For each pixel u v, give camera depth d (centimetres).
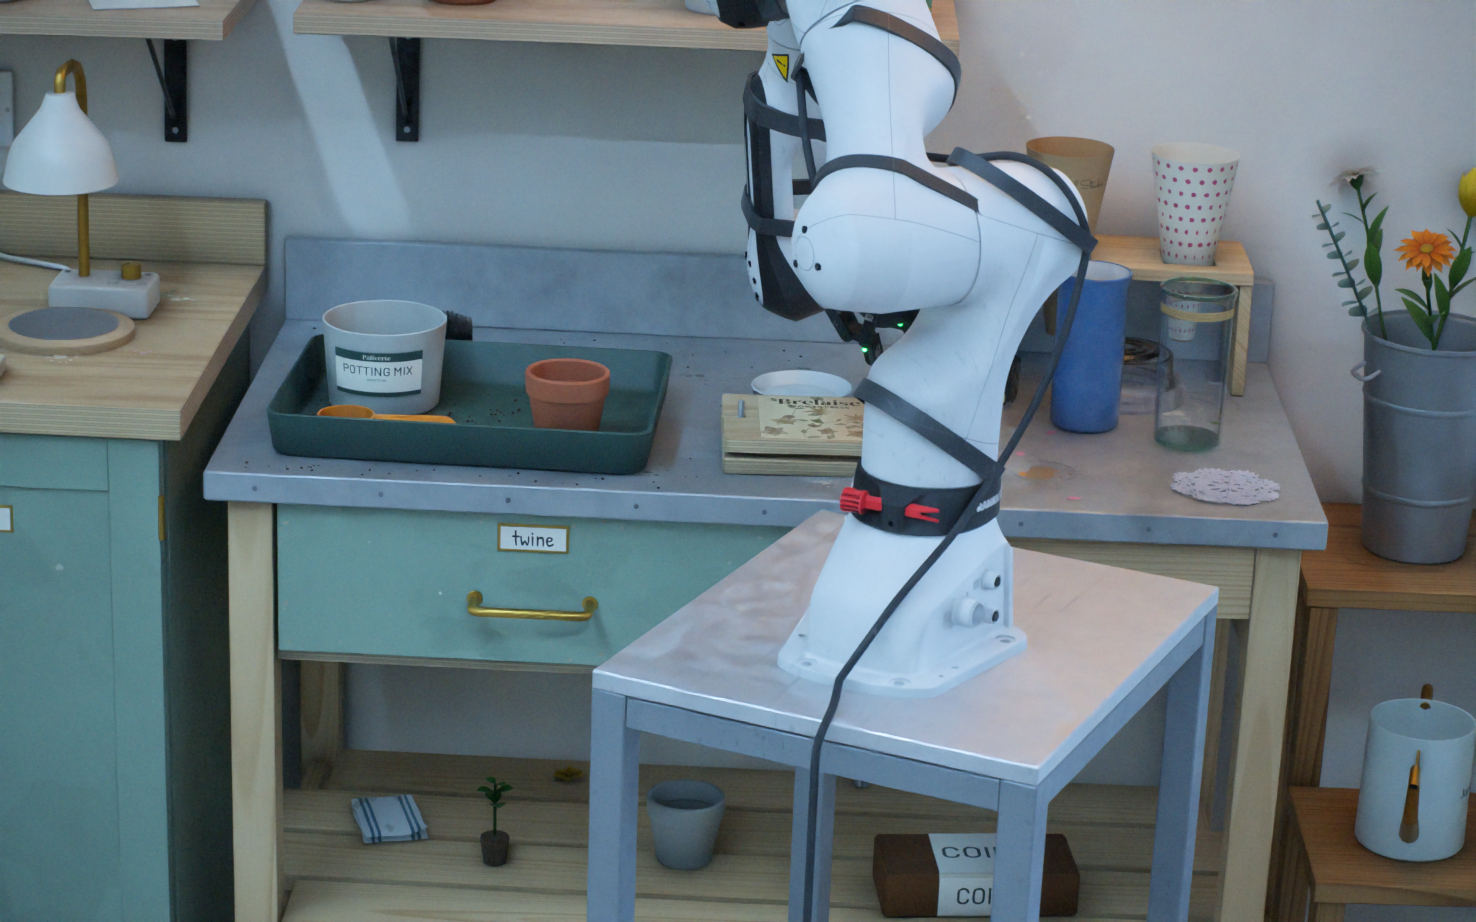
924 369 274.2
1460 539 357.5
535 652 329.8
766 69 308.9
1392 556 357.3
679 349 365.5
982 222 269.9
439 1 345.4
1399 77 360.0
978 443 275.6
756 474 327.9
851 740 265.0
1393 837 338.8
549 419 329.6
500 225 368.2
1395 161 362.9
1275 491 329.0
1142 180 364.5
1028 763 259.3
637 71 362.5
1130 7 358.6
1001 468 276.5
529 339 366.9
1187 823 300.9
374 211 368.2
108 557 328.1
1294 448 341.7
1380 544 357.9
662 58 361.9
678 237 368.1
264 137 365.9
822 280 267.5
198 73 363.9
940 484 275.4
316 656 332.6
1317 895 334.4
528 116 364.4
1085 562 301.1
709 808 352.9
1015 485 327.9
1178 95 361.4
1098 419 342.9
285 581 328.3
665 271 367.6
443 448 326.0
